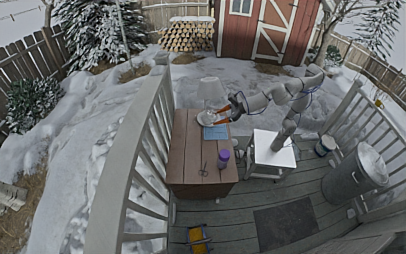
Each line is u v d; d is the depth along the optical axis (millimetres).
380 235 323
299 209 1040
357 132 1069
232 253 817
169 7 3624
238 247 851
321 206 1028
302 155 1487
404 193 671
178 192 944
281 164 996
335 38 4035
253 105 597
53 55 2044
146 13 3657
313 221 932
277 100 548
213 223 999
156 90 670
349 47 4130
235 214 1056
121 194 320
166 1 3455
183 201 1124
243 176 1316
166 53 857
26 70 1405
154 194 680
